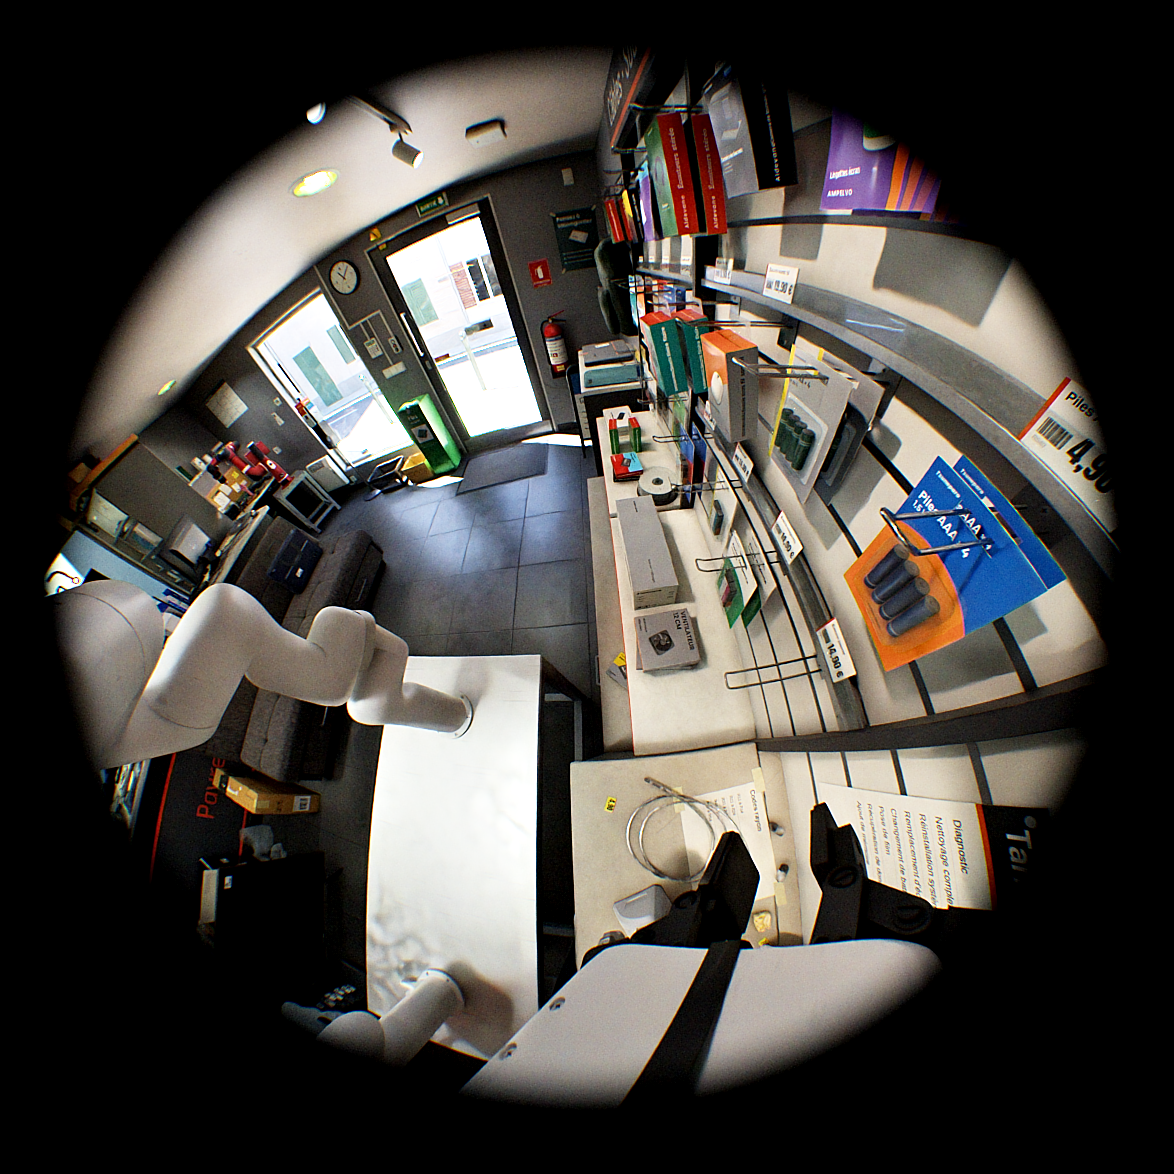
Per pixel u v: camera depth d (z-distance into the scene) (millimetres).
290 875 715
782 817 349
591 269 1516
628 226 551
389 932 353
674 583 632
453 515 2321
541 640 1584
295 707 1142
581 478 2265
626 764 455
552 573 1813
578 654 1505
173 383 1010
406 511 2522
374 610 1926
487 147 625
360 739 1395
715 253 316
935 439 124
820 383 165
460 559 2026
